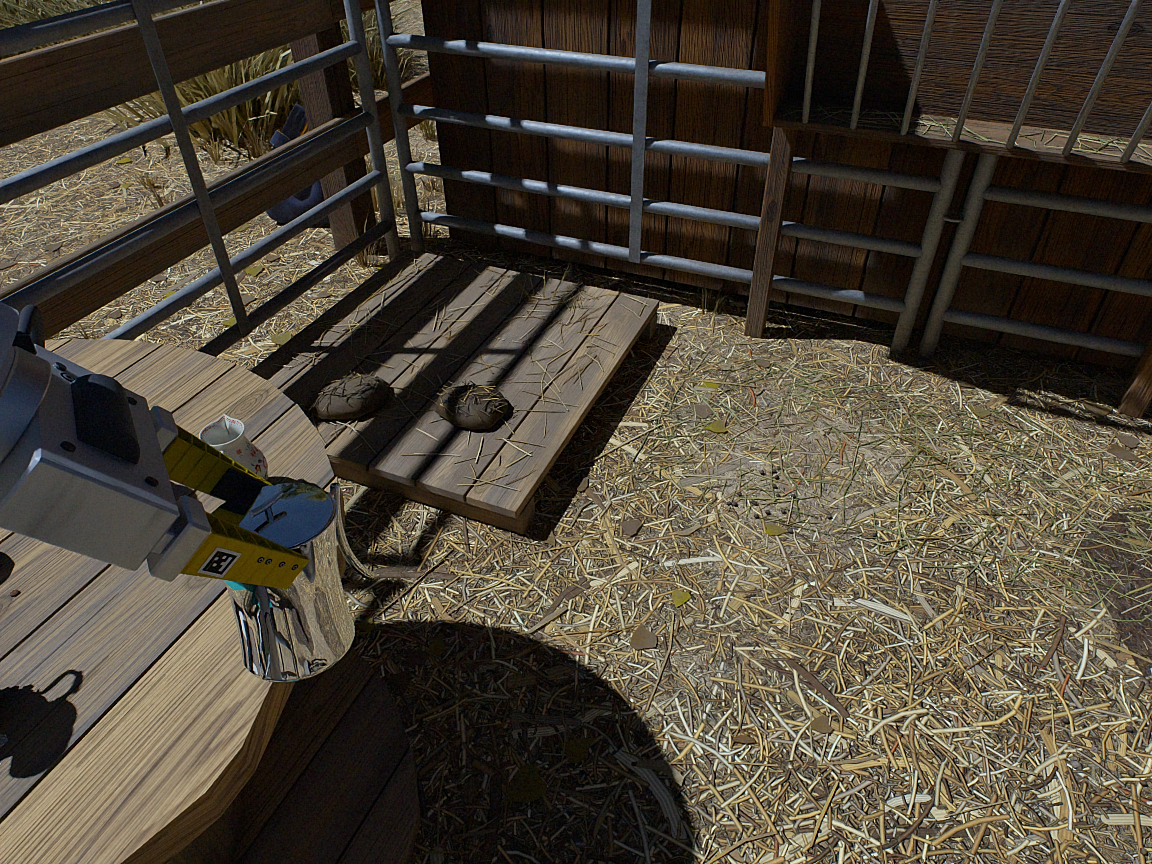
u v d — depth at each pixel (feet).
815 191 6.842
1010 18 5.222
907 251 6.492
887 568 5.170
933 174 6.386
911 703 4.416
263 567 1.382
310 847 3.719
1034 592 5.009
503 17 7.019
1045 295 6.597
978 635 4.762
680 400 6.583
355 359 6.571
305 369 6.465
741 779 4.089
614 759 4.178
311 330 6.920
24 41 4.472
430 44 7.078
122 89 5.525
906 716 4.356
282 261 8.547
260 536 1.386
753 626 4.813
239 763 2.097
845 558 5.239
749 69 6.482
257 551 1.351
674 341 7.274
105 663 2.290
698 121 6.880
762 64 6.404
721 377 6.831
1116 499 5.646
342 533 1.724
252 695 2.206
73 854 1.882
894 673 4.565
